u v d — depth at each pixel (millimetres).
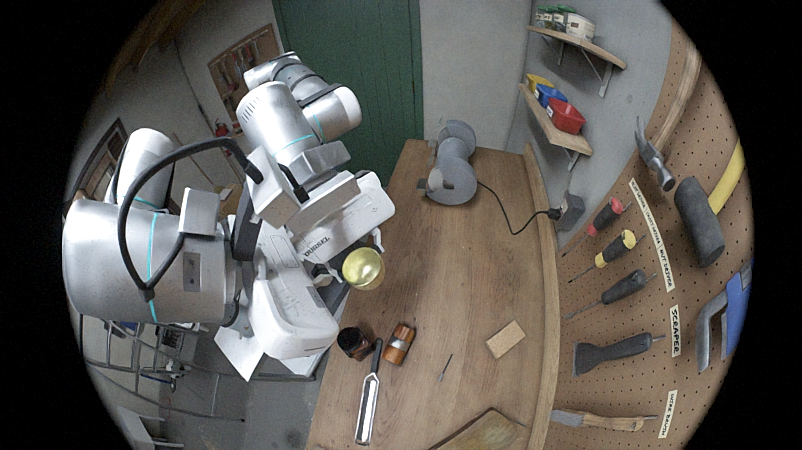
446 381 509
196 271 110
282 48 1008
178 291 94
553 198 678
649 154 158
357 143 1770
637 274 197
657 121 145
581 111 442
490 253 716
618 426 112
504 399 459
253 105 214
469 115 1347
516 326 548
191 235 113
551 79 606
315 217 220
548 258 637
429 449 397
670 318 124
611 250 270
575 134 444
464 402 470
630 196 259
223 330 756
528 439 370
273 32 864
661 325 139
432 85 1216
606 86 284
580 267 432
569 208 482
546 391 418
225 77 1132
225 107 1441
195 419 817
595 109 366
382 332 598
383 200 349
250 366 675
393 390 504
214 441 744
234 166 2297
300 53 1064
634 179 243
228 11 545
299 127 257
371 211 344
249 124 225
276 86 226
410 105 1382
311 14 790
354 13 810
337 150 295
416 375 525
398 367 540
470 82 1134
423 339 581
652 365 127
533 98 585
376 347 566
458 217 807
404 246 752
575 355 300
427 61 1072
